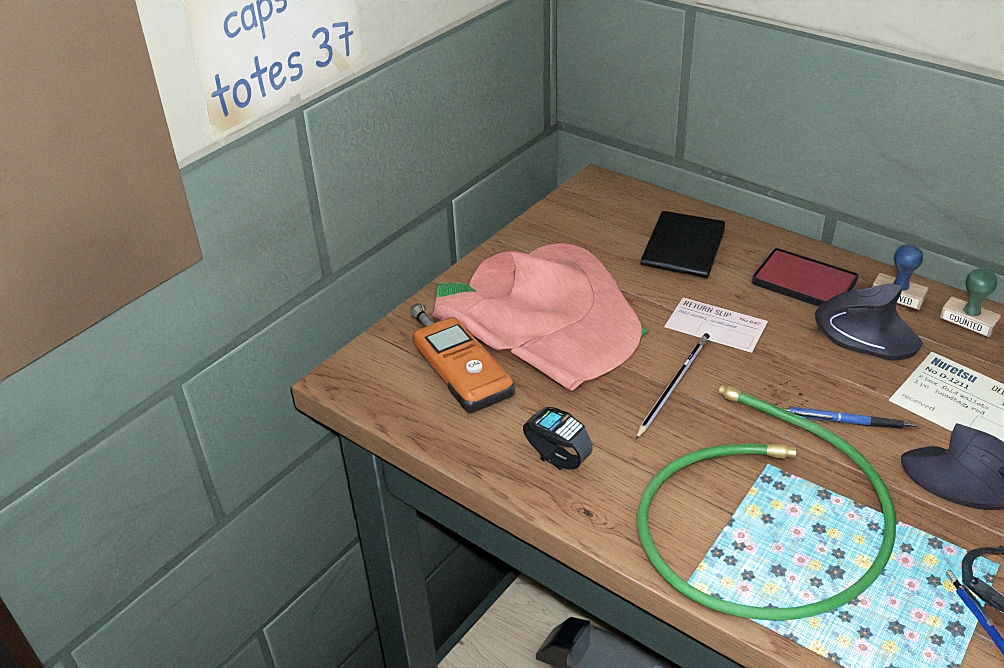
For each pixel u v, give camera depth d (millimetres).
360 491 1176
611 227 1302
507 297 1179
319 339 1183
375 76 1092
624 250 1259
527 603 1581
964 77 1046
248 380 1108
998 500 894
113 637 1081
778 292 1176
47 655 1009
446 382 1056
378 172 1157
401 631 1329
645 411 1028
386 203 1190
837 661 789
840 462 962
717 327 1129
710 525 907
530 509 929
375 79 1094
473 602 1830
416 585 1305
